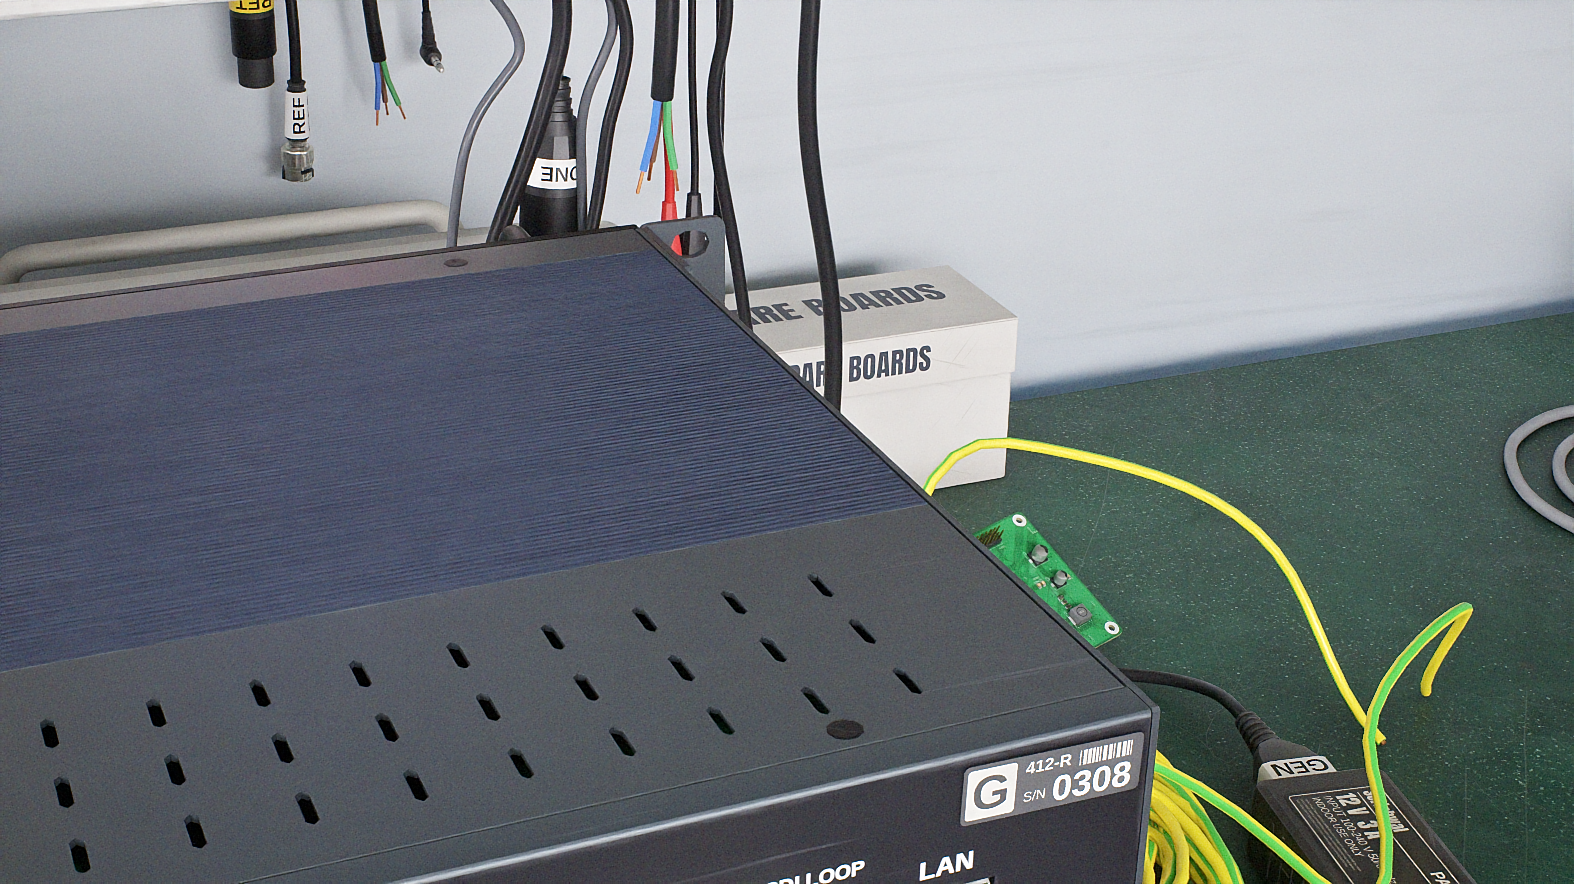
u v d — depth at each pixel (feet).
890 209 3.816
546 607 1.168
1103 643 3.067
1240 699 2.996
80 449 1.330
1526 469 3.662
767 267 3.768
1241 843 2.696
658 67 2.165
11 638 1.128
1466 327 4.438
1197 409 3.857
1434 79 4.159
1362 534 3.440
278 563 1.206
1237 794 2.791
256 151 3.349
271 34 3.183
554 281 1.593
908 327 3.428
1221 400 3.893
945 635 1.149
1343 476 3.626
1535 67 4.242
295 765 1.029
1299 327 4.270
